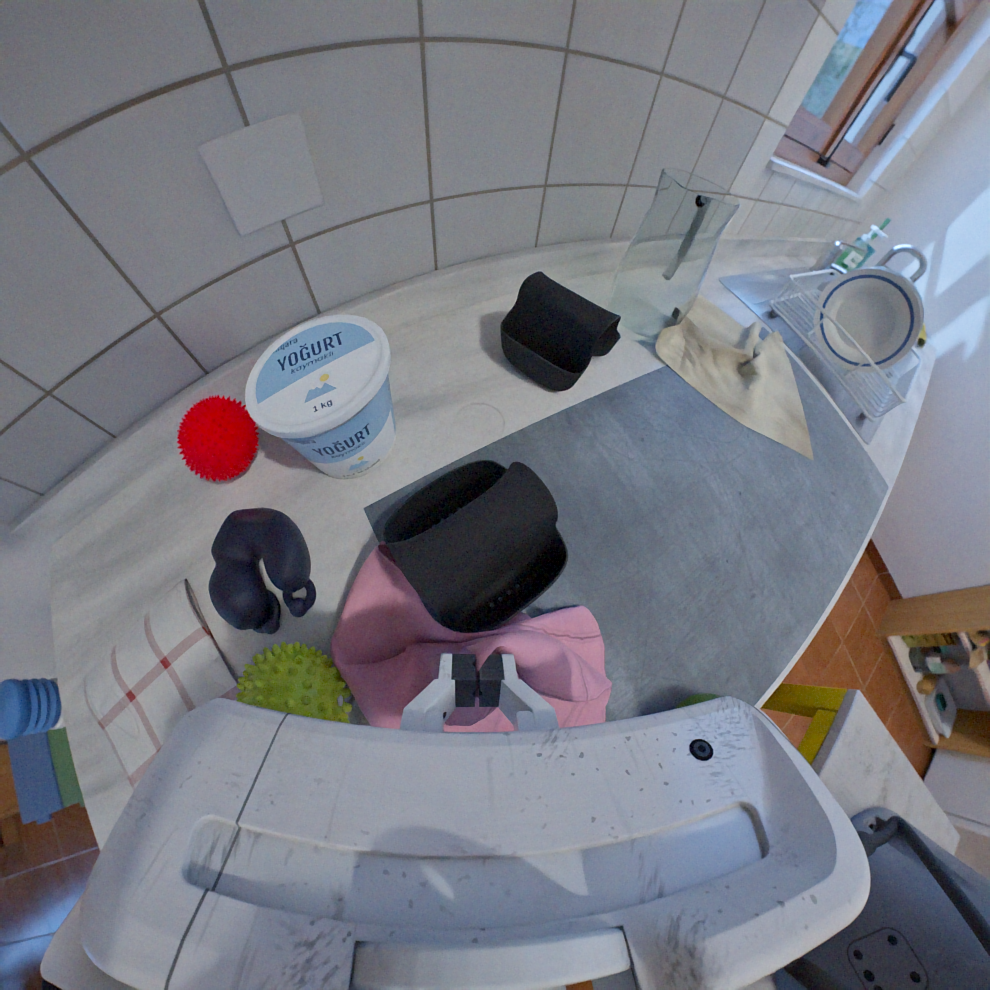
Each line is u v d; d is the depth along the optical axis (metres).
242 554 0.242
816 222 0.582
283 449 0.319
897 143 0.366
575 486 0.317
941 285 0.563
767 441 0.358
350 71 0.129
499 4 0.115
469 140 0.219
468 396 0.351
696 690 0.251
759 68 0.189
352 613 0.241
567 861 0.051
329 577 0.276
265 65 0.102
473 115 0.197
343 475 0.296
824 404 0.404
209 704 0.076
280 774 0.062
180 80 0.083
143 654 0.213
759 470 0.340
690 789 0.063
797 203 0.478
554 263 0.402
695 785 0.063
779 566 0.297
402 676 0.229
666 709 0.245
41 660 0.386
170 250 0.167
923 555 0.968
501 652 0.149
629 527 0.305
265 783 0.058
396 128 0.184
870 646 1.087
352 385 0.216
